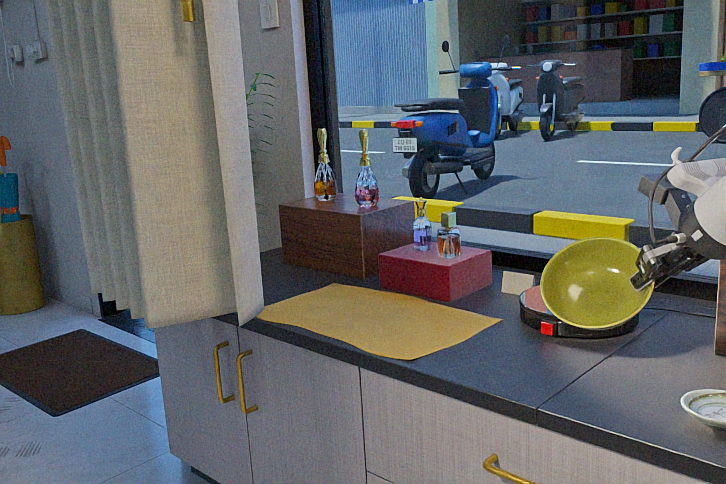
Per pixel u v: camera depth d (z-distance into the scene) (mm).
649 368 1115
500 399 1051
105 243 1527
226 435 1650
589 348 1207
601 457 968
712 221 792
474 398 1085
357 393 1295
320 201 1852
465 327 1336
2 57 3473
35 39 3145
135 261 1399
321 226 1750
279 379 1456
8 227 3324
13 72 3307
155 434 2154
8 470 1997
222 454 1681
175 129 1308
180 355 1724
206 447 1728
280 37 2052
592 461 979
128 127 1270
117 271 1466
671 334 1246
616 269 992
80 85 1446
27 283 3413
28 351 2895
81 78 1444
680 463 876
